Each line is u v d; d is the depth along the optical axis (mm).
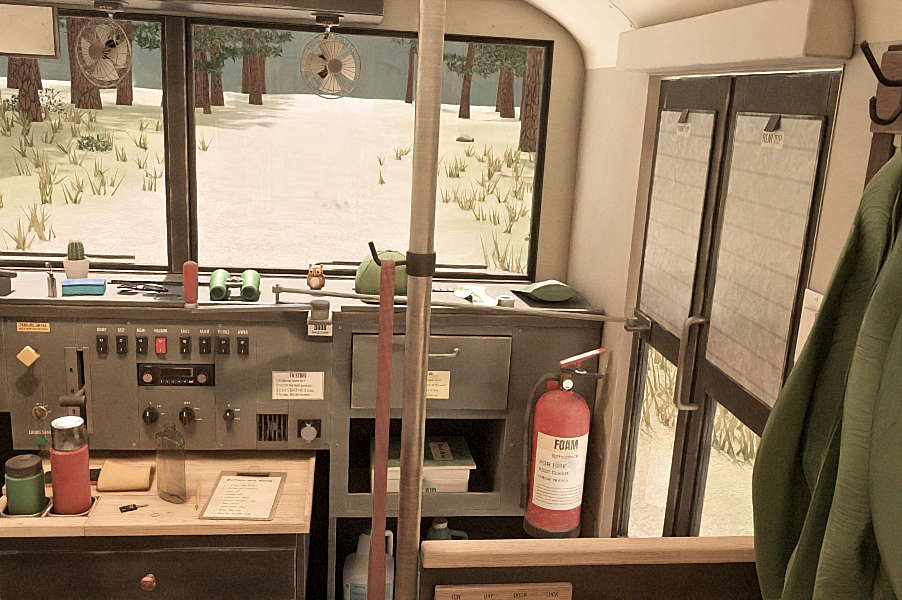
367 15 2074
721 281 1556
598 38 2206
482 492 2295
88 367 2070
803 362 977
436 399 2192
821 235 1208
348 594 2412
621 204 2086
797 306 1304
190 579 1922
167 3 2049
